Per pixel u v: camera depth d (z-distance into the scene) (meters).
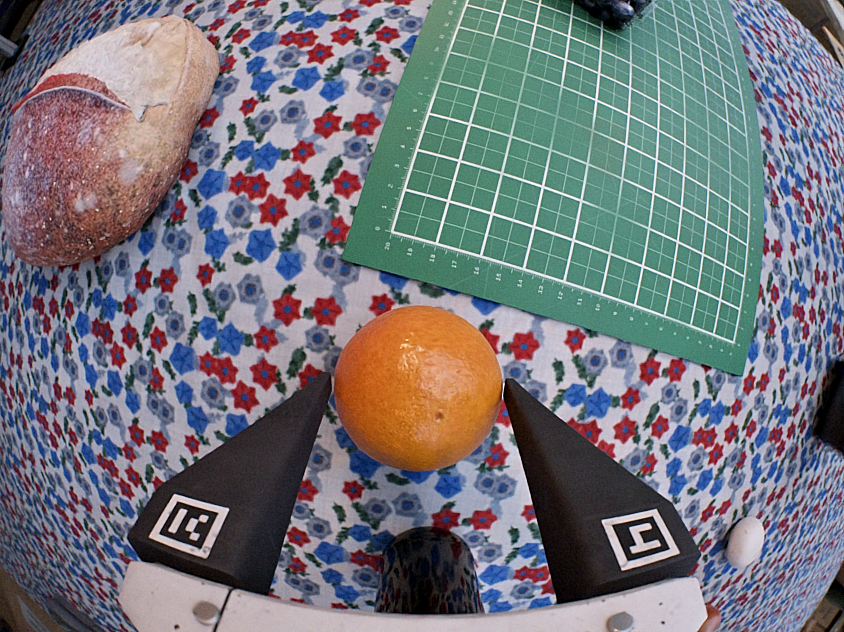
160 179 0.189
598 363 0.226
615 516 0.085
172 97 0.168
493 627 0.052
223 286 0.222
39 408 0.220
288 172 0.221
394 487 0.225
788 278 0.228
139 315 0.221
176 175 0.203
